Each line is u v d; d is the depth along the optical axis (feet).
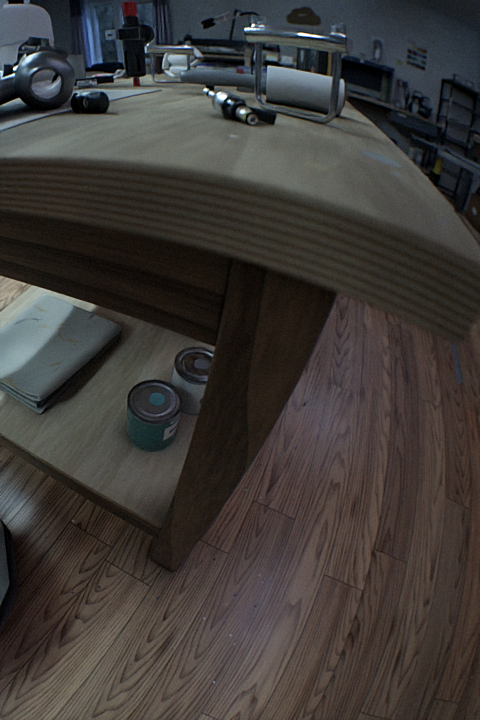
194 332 0.872
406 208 0.293
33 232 0.978
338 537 2.268
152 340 3.033
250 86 1.063
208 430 1.034
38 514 2.923
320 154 0.451
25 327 3.202
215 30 9.787
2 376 2.800
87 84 1.890
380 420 2.896
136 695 1.805
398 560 1.938
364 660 1.499
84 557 2.613
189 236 0.458
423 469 2.390
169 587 2.341
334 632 1.755
